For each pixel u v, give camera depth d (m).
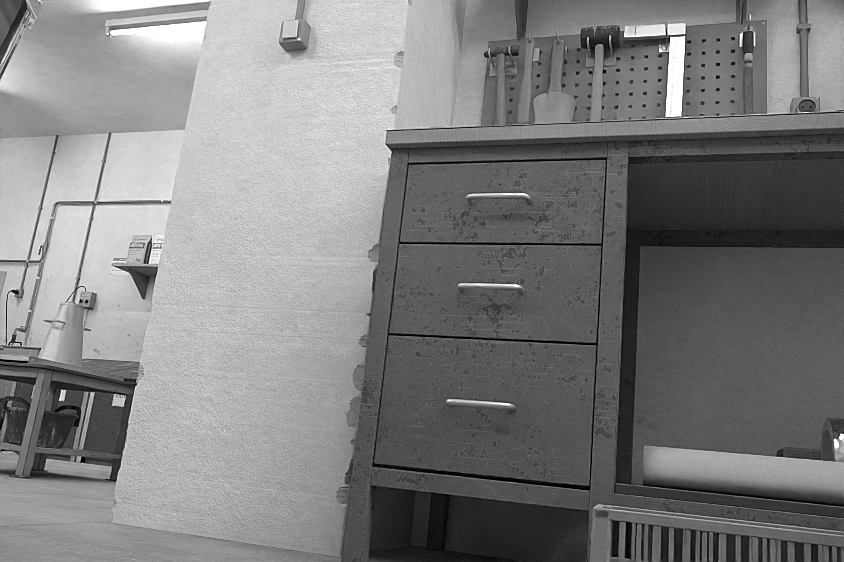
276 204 1.900
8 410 3.361
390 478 1.489
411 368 1.535
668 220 1.935
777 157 1.445
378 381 1.547
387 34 1.932
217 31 2.106
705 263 1.999
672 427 1.920
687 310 1.982
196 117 2.049
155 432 1.835
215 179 1.976
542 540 1.943
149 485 1.802
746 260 1.970
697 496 1.319
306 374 1.754
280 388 1.765
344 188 1.852
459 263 1.562
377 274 1.610
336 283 1.792
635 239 2.019
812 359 1.864
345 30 1.975
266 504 1.701
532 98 2.252
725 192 1.723
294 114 1.954
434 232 1.597
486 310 1.519
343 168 1.868
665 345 1.976
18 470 3.063
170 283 1.934
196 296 1.900
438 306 1.552
